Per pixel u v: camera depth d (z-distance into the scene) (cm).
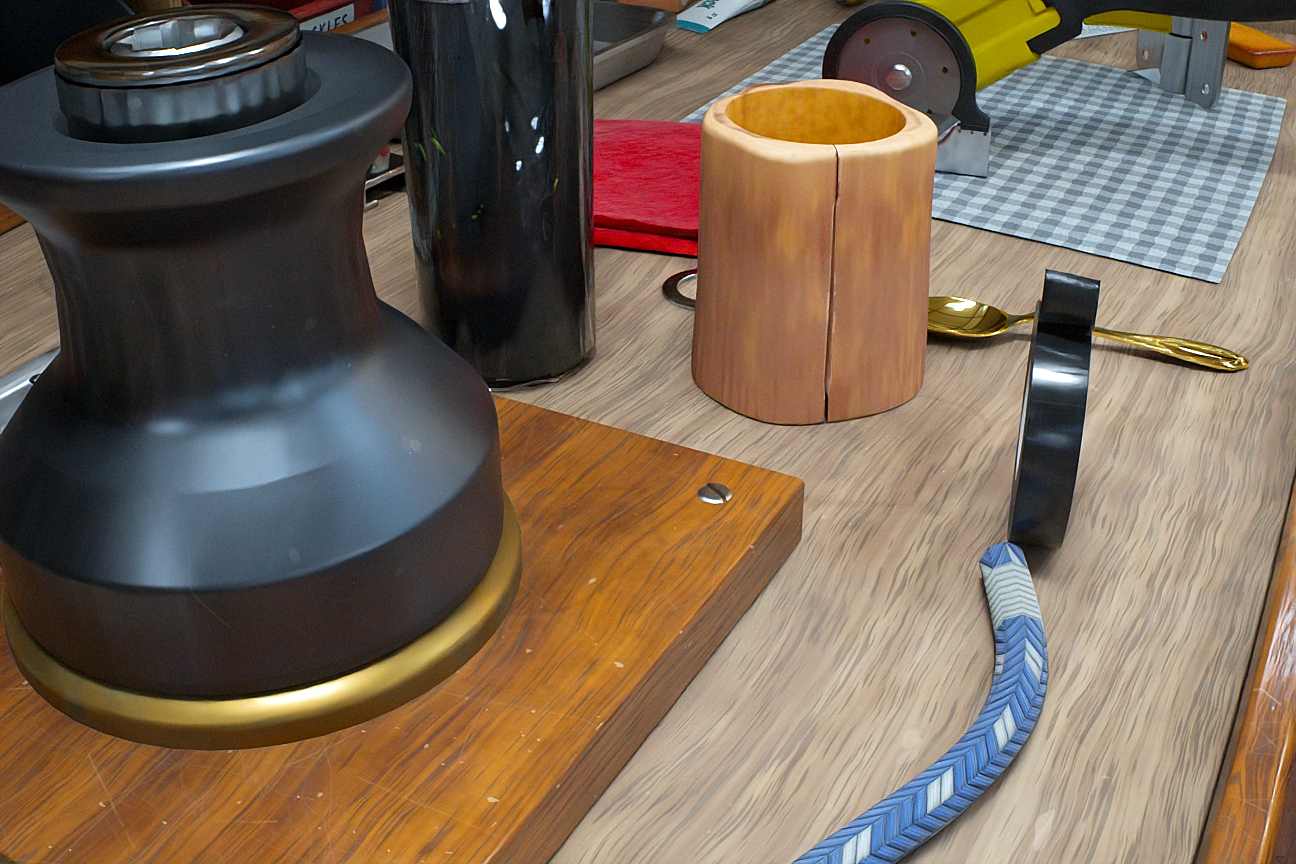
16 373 50.2
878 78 67.0
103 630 31.0
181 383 30.6
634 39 79.4
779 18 93.7
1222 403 49.7
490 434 35.4
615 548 38.8
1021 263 59.9
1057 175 68.4
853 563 41.8
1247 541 42.4
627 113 76.6
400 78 31.1
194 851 29.3
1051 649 38.3
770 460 46.7
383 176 65.4
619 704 33.6
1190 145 72.7
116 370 30.8
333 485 31.4
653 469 42.2
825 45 87.6
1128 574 41.1
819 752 35.1
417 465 32.8
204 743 31.9
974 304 54.8
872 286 46.6
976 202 65.2
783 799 33.7
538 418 44.7
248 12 31.7
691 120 75.1
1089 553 42.1
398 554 32.1
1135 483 45.3
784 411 48.2
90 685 32.3
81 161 27.0
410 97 31.4
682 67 83.9
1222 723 35.5
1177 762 34.4
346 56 32.8
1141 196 66.3
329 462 31.5
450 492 33.2
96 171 26.8
